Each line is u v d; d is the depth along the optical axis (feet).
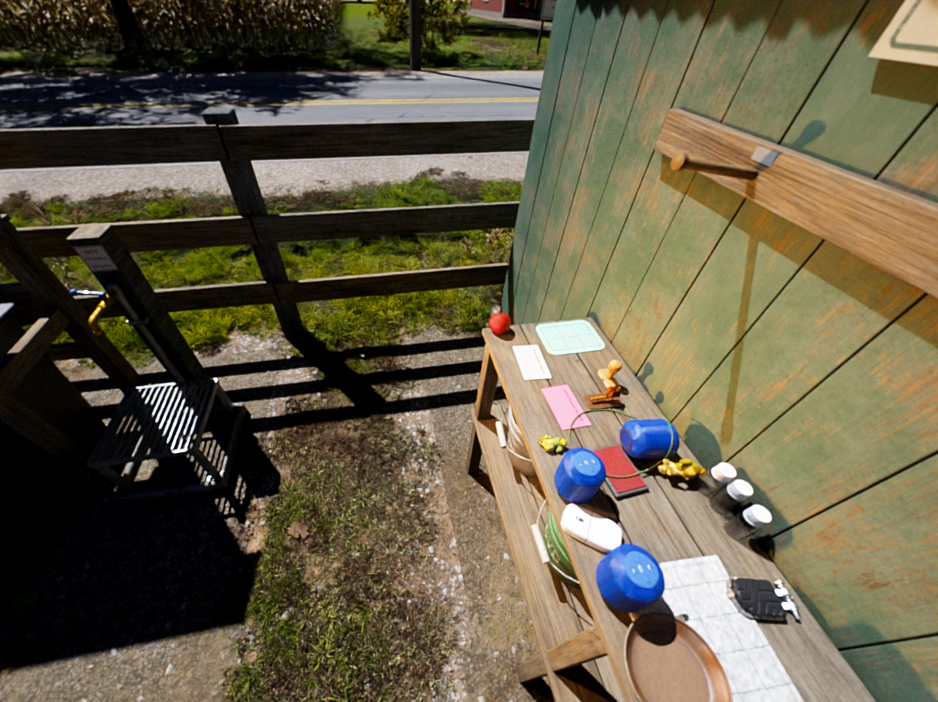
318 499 5.146
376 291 7.024
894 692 1.717
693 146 2.375
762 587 2.052
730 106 2.181
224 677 3.851
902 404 1.584
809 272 1.876
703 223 2.443
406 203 12.641
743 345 2.263
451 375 6.937
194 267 9.817
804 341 1.931
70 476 5.374
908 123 1.481
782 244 1.986
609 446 2.717
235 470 5.493
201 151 4.936
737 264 2.246
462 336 7.725
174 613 4.233
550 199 4.487
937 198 1.426
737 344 2.319
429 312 8.250
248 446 5.786
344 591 4.403
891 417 1.624
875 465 1.696
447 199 12.861
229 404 5.840
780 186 1.898
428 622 4.188
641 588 1.796
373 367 7.002
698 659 1.857
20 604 4.251
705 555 2.233
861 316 1.691
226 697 3.733
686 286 2.633
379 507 5.149
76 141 4.625
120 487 4.967
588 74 3.485
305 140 5.062
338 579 4.513
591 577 2.136
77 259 10.728
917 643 1.620
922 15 1.382
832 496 1.879
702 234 2.459
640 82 2.861
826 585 1.952
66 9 37.913
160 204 11.942
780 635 1.959
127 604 4.285
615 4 3.033
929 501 1.536
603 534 2.234
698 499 2.481
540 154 4.611
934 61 1.365
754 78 2.033
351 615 4.254
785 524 2.126
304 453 5.706
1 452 5.297
